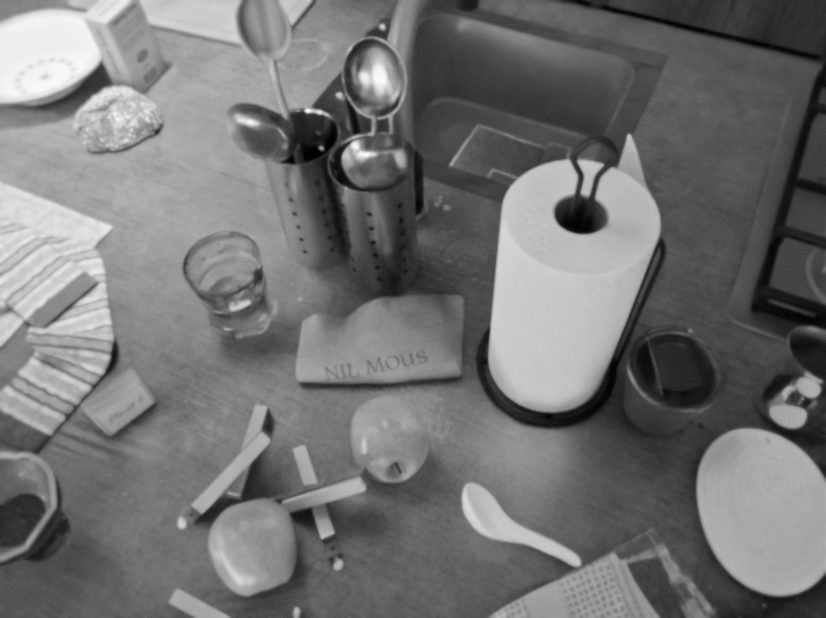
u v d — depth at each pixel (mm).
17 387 756
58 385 756
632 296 578
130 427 732
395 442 634
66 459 714
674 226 858
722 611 607
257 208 901
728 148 930
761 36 2346
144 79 1033
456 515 666
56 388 754
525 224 551
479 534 656
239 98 1027
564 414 721
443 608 620
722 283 807
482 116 1211
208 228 885
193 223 891
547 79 1126
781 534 631
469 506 628
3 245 839
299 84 1040
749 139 938
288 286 828
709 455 678
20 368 778
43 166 961
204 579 642
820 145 918
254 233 877
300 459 685
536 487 679
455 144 1174
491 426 717
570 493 674
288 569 603
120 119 962
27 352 790
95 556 658
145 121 974
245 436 721
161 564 651
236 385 755
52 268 835
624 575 583
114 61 990
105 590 640
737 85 1001
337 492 621
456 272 830
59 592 640
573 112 1148
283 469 699
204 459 709
